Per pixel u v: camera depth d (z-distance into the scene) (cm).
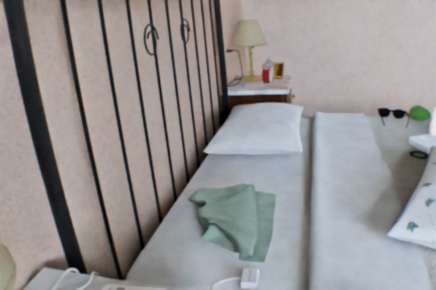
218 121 209.0
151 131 124.3
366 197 102.8
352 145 140.3
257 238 93.2
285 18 275.1
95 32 91.0
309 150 145.5
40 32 71.4
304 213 102.8
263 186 120.8
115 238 101.2
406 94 271.2
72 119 82.9
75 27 82.8
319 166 122.4
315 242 84.1
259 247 90.0
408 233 74.3
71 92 82.3
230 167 137.6
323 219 93.3
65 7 69.4
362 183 110.9
